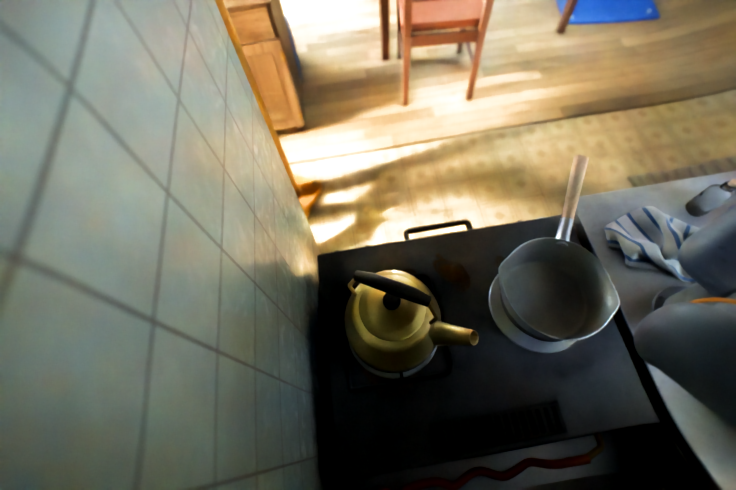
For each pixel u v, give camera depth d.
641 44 2.211
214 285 0.348
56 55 0.198
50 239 0.173
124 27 0.264
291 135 2.055
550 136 1.945
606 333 0.724
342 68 2.267
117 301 0.212
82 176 0.200
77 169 0.197
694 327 0.351
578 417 0.663
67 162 0.191
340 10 2.521
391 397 0.696
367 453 0.658
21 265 0.157
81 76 0.212
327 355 0.737
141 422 0.215
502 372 0.704
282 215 0.695
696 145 1.867
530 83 2.119
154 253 0.259
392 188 1.862
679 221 0.817
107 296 0.205
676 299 0.694
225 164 0.432
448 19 1.745
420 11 1.783
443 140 1.977
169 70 0.326
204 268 0.333
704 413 0.657
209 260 0.346
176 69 0.341
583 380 0.689
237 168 0.474
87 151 0.207
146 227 0.254
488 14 1.672
